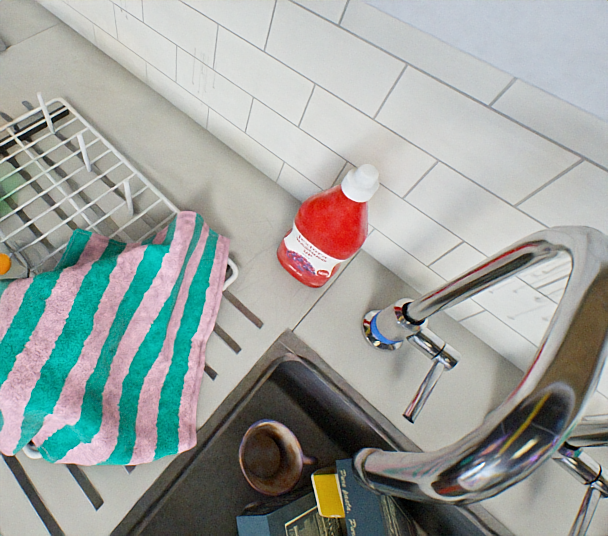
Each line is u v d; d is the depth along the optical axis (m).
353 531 0.382
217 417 0.438
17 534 0.379
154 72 0.688
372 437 0.455
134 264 0.435
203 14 0.515
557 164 0.319
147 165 0.630
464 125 0.355
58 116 0.668
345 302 0.517
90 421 0.369
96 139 0.625
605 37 0.106
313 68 0.439
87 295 0.401
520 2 0.115
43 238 0.552
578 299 0.182
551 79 0.120
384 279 0.537
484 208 0.388
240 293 0.520
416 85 0.366
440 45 0.330
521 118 0.319
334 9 0.380
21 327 0.381
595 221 0.324
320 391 0.489
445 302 0.372
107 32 0.724
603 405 0.422
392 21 0.347
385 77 0.383
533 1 0.113
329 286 0.531
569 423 0.154
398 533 0.410
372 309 0.513
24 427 0.372
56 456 0.397
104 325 0.400
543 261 0.278
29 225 0.562
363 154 0.460
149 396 0.434
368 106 0.417
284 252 0.514
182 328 0.466
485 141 0.350
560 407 0.156
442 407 0.452
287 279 0.533
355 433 0.487
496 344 0.483
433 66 0.345
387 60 0.372
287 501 0.437
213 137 0.667
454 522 0.428
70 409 0.361
